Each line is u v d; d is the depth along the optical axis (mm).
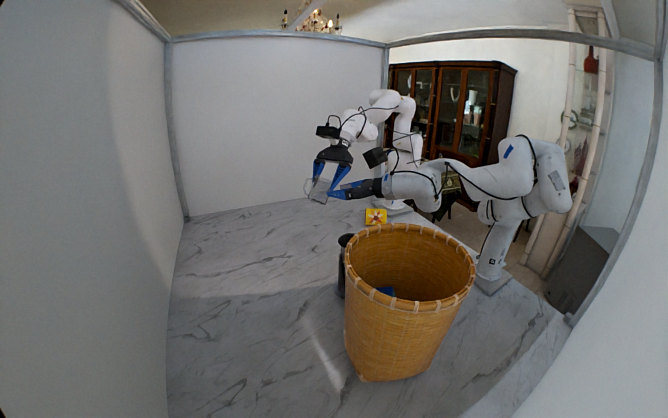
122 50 363
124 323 324
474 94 3377
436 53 4031
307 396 456
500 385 454
